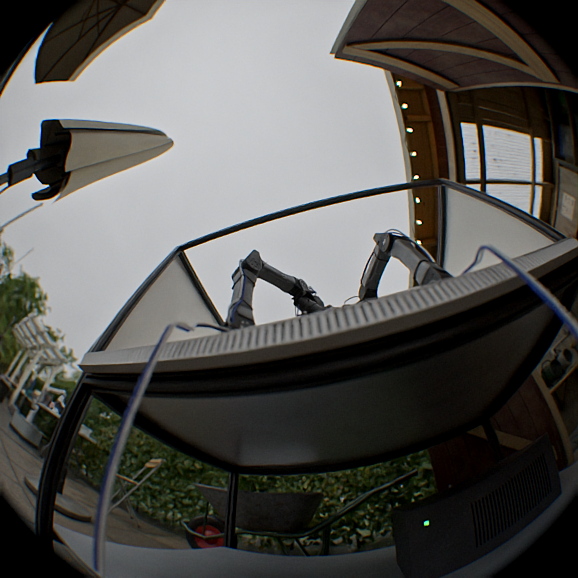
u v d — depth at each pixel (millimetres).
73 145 419
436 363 349
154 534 660
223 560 308
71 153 423
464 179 1228
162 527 922
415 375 366
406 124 1357
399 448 761
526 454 179
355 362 268
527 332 332
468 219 753
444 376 383
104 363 343
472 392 472
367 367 283
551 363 845
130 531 502
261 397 391
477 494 189
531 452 172
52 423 2050
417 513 227
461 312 266
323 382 288
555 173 988
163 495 1269
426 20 240
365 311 284
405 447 765
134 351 358
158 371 332
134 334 669
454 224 880
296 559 386
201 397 323
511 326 309
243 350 288
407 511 247
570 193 818
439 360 344
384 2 223
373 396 402
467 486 234
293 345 282
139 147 898
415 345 256
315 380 292
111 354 368
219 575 182
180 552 280
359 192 903
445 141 1186
